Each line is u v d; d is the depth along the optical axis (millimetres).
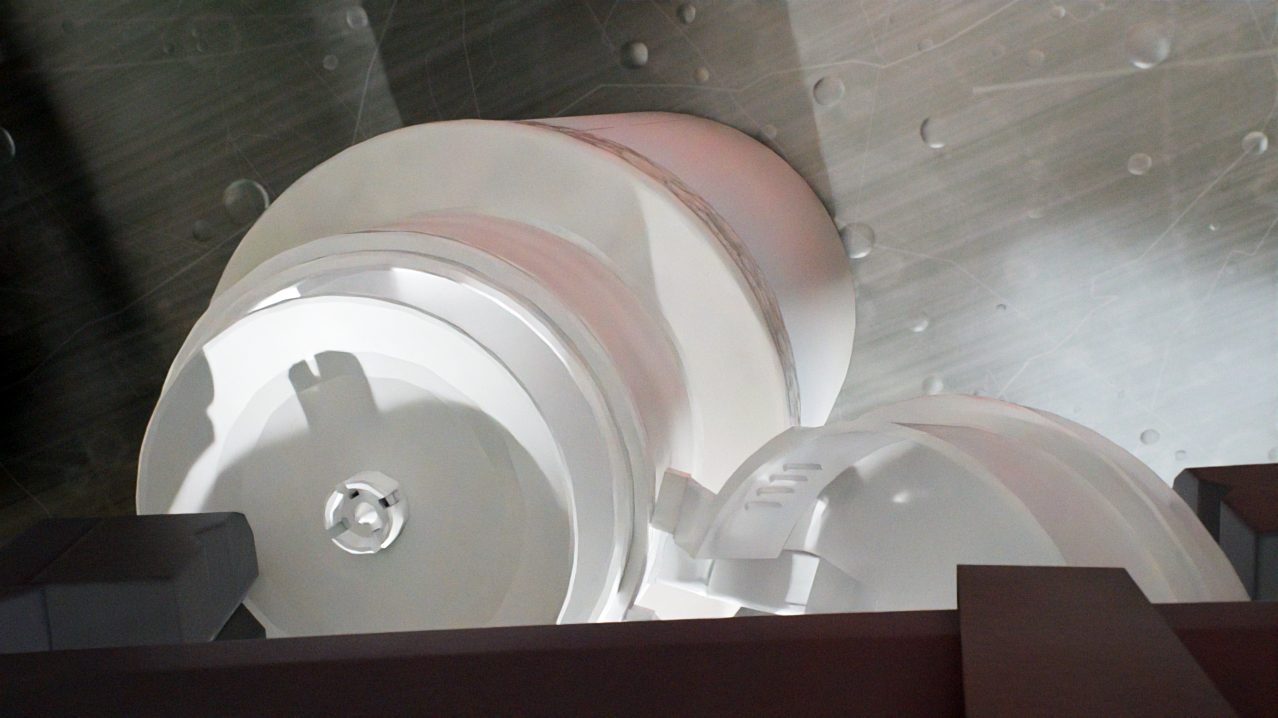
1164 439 220
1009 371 223
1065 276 219
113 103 244
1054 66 214
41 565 106
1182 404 218
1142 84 212
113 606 103
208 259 246
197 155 243
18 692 63
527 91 230
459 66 231
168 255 247
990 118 217
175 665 65
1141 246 216
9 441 259
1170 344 217
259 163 241
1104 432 221
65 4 243
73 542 111
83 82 245
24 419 258
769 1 220
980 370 223
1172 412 219
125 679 64
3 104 248
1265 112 209
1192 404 218
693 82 224
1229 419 218
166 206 246
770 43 221
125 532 112
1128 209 215
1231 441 218
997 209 219
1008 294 221
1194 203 213
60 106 246
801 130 222
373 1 232
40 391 257
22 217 251
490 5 229
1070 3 212
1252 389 216
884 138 220
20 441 259
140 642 104
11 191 251
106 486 257
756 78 222
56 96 246
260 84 239
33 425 258
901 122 219
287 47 237
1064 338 220
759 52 222
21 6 244
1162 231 215
